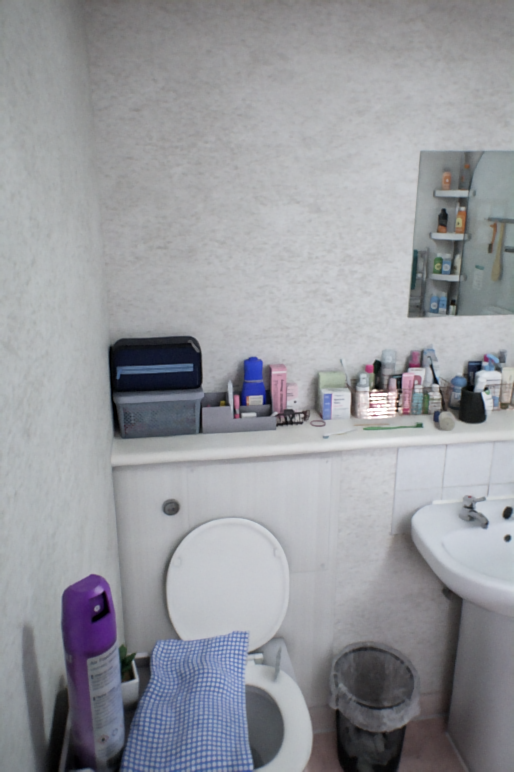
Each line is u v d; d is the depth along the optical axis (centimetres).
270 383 192.9
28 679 63.7
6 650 55.9
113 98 166.8
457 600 203.7
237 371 195.6
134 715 76.7
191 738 70.3
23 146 73.6
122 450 170.9
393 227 189.7
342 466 181.8
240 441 177.0
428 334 202.3
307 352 197.4
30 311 72.7
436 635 206.7
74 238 115.1
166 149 172.7
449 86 179.8
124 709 77.0
